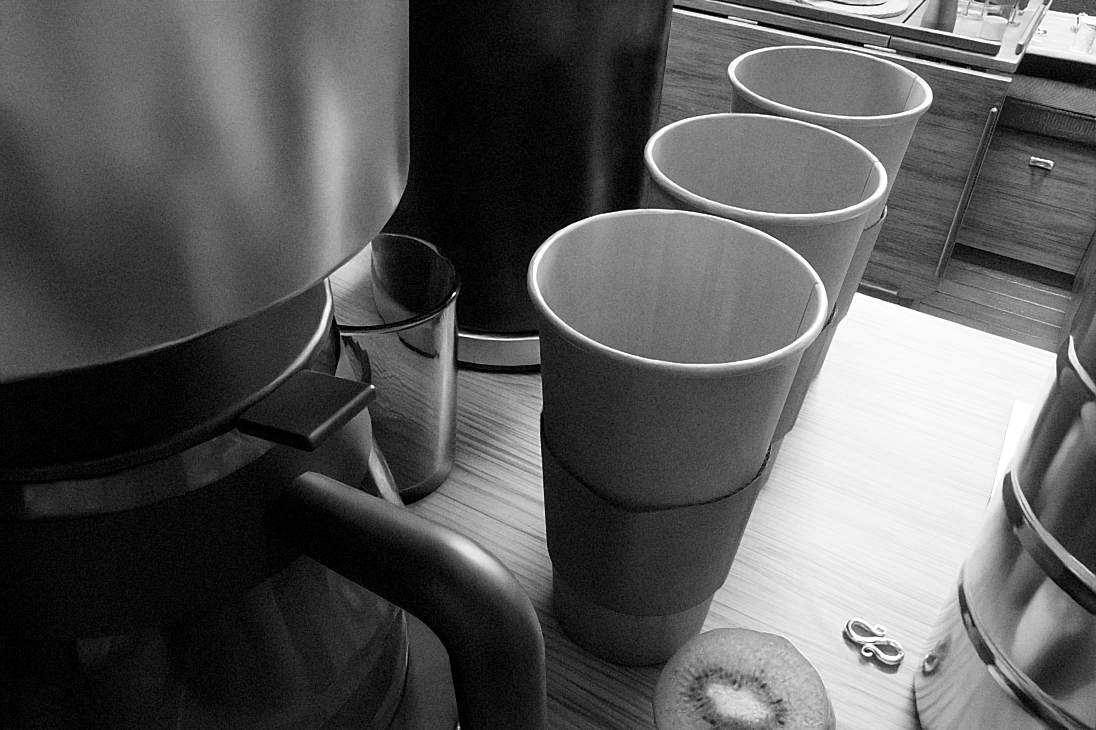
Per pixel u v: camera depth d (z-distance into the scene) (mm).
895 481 438
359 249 181
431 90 407
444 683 307
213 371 206
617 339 343
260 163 149
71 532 191
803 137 385
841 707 342
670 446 272
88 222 136
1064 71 2163
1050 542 257
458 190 430
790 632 367
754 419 274
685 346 343
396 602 204
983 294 2284
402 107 188
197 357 210
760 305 317
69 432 189
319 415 193
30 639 202
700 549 306
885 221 1606
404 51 184
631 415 267
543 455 316
